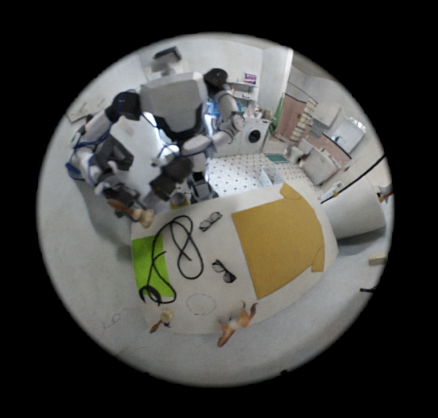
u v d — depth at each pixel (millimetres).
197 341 132
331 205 372
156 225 445
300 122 984
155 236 404
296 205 439
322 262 256
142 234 423
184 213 467
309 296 178
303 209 423
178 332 170
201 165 302
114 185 160
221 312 242
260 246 365
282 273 292
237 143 1617
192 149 220
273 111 916
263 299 252
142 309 215
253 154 1969
